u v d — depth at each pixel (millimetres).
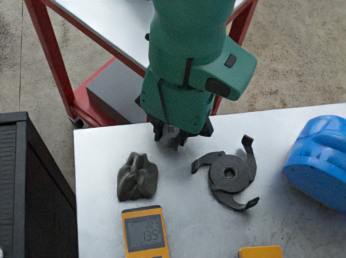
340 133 530
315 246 580
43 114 1604
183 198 600
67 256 895
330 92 1743
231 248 571
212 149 641
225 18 384
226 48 447
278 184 621
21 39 1771
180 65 422
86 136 638
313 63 1812
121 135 643
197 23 372
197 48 404
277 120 674
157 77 477
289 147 652
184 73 432
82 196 592
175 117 534
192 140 647
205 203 599
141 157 589
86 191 596
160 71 445
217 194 597
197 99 486
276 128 667
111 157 624
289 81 1757
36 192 665
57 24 1823
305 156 544
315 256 573
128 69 1349
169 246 566
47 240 709
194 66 421
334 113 688
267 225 589
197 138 649
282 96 1718
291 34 1884
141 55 773
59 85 1283
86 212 581
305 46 1855
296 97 1720
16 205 569
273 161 638
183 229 579
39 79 1680
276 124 670
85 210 583
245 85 435
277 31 1887
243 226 587
